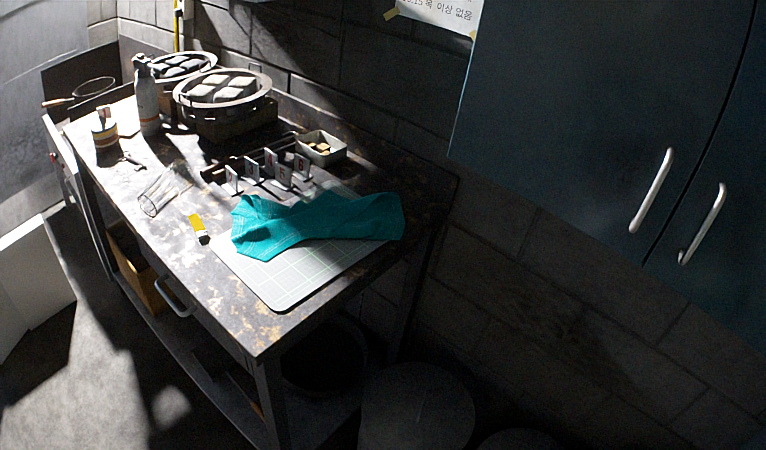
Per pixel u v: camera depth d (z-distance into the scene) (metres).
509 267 1.006
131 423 1.253
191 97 1.031
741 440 0.722
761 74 0.286
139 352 1.479
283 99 1.208
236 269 0.767
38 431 1.081
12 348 1.274
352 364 1.443
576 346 0.979
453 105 0.890
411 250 1.193
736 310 0.426
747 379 0.672
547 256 0.921
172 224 0.834
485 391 1.285
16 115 1.497
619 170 0.472
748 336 0.422
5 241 1.132
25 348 1.316
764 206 0.350
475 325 1.173
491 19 0.480
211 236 0.826
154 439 1.235
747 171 0.352
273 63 1.178
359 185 1.028
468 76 0.545
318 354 1.451
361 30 0.933
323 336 1.511
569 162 0.513
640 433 0.951
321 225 0.866
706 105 0.357
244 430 1.207
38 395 1.190
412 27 0.854
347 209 0.932
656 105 0.401
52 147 1.591
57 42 1.508
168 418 1.310
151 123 1.066
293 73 1.153
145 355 1.477
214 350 1.383
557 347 1.025
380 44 0.922
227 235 0.830
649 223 0.474
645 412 0.919
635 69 0.398
